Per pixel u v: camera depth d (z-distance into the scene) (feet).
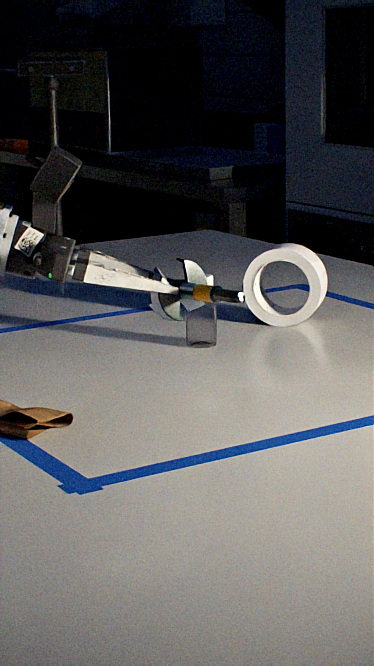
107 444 3.837
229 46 12.531
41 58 7.154
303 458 3.673
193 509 3.291
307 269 5.267
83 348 5.048
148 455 3.727
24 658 2.511
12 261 3.925
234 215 9.026
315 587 2.809
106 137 11.332
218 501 3.344
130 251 7.361
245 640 2.568
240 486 3.453
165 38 13.572
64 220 14.273
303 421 4.027
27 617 2.691
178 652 2.523
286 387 4.424
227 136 12.684
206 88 13.017
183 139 11.739
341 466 3.597
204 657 2.500
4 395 4.396
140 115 11.444
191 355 4.901
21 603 2.758
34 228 3.949
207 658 2.496
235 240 7.685
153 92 11.469
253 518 3.221
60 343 5.140
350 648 2.525
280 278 6.438
